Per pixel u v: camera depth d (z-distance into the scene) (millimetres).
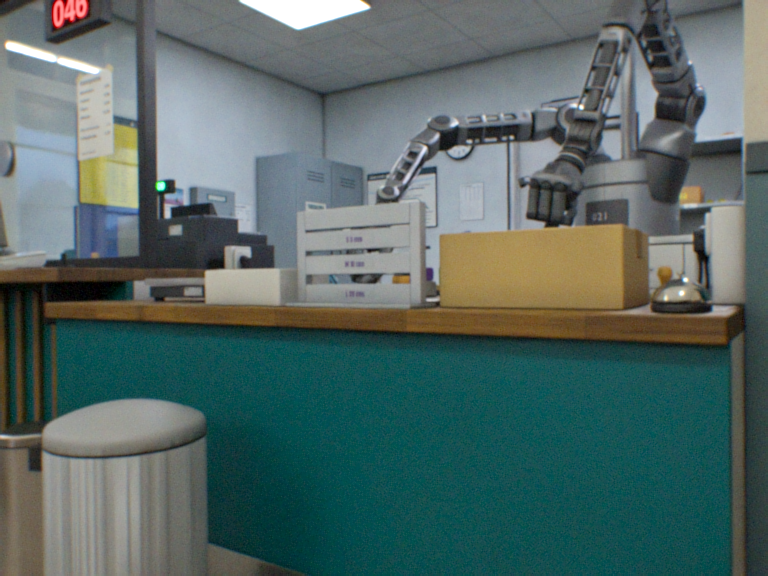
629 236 1074
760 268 1081
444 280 1201
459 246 1186
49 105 3891
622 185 2111
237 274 1403
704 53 4298
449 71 5360
